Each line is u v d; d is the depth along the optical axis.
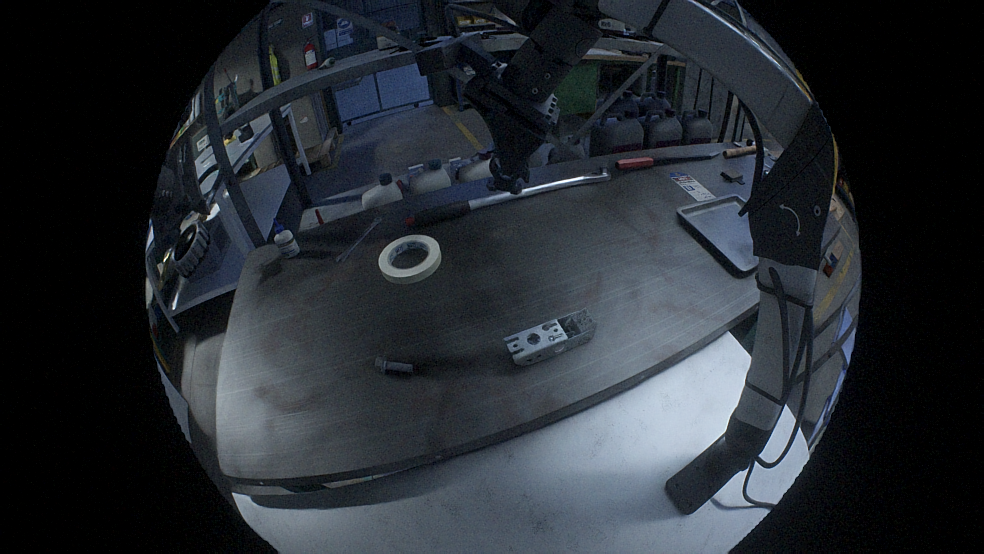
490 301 0.534
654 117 1.087
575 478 0.369
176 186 0.203
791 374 0.191
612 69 4.168
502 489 0.366
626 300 0.517
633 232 0.640
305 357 0.465
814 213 0.133
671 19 0.162
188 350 1.440
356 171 2.940
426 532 0.321
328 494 0.348
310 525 0.303
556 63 0.279
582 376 0.428
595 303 0.517
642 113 1.287
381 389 0.427
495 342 0.477
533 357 0.436
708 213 0.679
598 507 0.336
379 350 0.474
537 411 0.397
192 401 1.162
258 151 2.990
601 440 0.404
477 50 0.298
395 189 0.845
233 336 0.494
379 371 0.448
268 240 2.245
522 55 0.281
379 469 0.357
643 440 0.395
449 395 0.419
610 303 0.515
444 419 0.394
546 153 1.371
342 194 1.249
